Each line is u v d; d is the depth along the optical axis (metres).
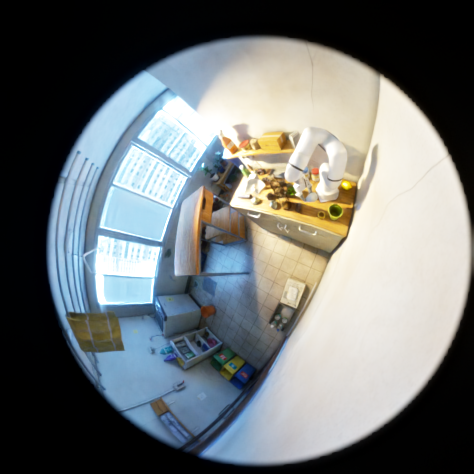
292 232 1.214
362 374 0.069
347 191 0.661
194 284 2.487
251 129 0.576
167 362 1.081
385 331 0.082
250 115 0.454
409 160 0.071
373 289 0.165
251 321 1.739
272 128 0.525
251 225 2.006
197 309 2.116
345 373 0.099
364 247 0.298
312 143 0.341
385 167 0.181
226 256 2.151
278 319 1.495
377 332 0.096
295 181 0.572
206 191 1.266
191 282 2.558
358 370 0.081
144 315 1.539
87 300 0.538
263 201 0.960
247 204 1.032
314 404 0.091
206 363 1.469
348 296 0.287
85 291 0.517
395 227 0.137
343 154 0.295
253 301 1.780
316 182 0.776
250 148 0.714
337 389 0.084
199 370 1.262
